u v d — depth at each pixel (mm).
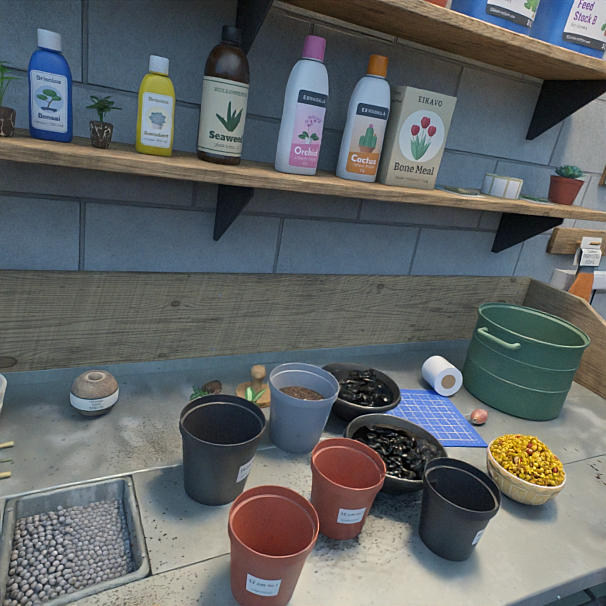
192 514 775
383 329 1421
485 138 1388
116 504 808
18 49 856
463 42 1081
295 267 1259
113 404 962
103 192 993
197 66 988
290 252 1237
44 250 983
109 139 826
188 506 789
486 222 1510
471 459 1040
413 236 1400
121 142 966
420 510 871
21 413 932
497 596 738
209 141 903
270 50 1040
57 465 825
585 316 1476
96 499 808
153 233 1066
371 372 1173
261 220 1169
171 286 1083
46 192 948
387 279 1359
